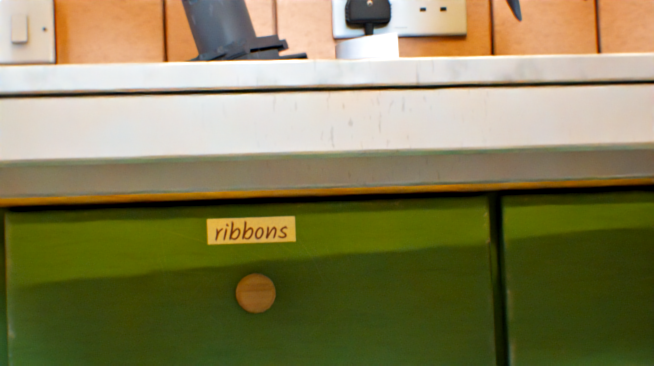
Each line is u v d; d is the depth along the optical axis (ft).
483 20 6.182
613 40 6.232
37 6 5.919
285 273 4.532
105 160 3.086
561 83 3.223
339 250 4.552
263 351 4.513
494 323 4.652
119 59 6.035
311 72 3.123
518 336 4.588
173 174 4.154
